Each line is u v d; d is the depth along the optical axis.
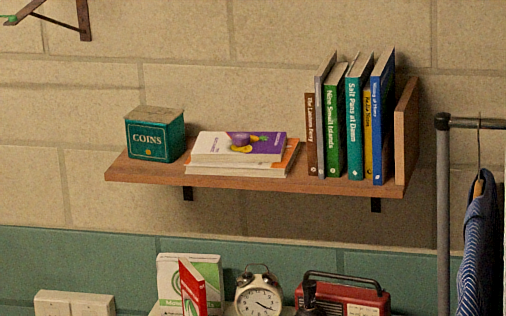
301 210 2.922
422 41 2.703
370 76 2.556
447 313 2.623
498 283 2.821
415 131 2.729
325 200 2.898
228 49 2.814
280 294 2.891
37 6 2.614
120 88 2.913
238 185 2.701
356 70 2.621
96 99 2.938
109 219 3.052
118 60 2.888
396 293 2.946
